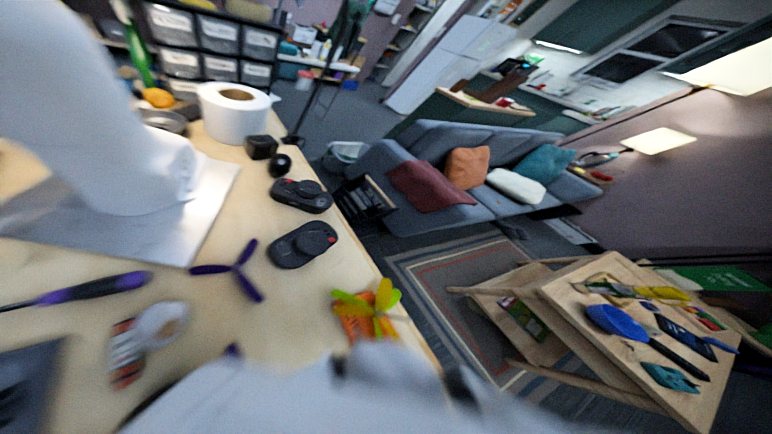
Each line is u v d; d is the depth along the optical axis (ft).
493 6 7.246
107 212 0.787
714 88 4.139
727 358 2.529
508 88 3.662
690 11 6.806
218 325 0.648
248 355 0.613
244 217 0.962
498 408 0.227
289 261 0.756
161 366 0.556
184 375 0.554
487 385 2.940
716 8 6.469
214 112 1.103
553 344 3.200
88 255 0.705
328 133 7.523
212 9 1.143
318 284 0.815
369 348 0.328
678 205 4.674
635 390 2.195
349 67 5.895
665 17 7.174
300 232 0.860
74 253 0.699
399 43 13.302
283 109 8.129
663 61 7.429
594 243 5.802
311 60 5.437
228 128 1.190
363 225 4.632
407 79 10.157
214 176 1.071
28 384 0.482
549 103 8.933
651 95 7.609
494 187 4.532
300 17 8.976
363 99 11.547
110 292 0.603
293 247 0.801
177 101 1.587
